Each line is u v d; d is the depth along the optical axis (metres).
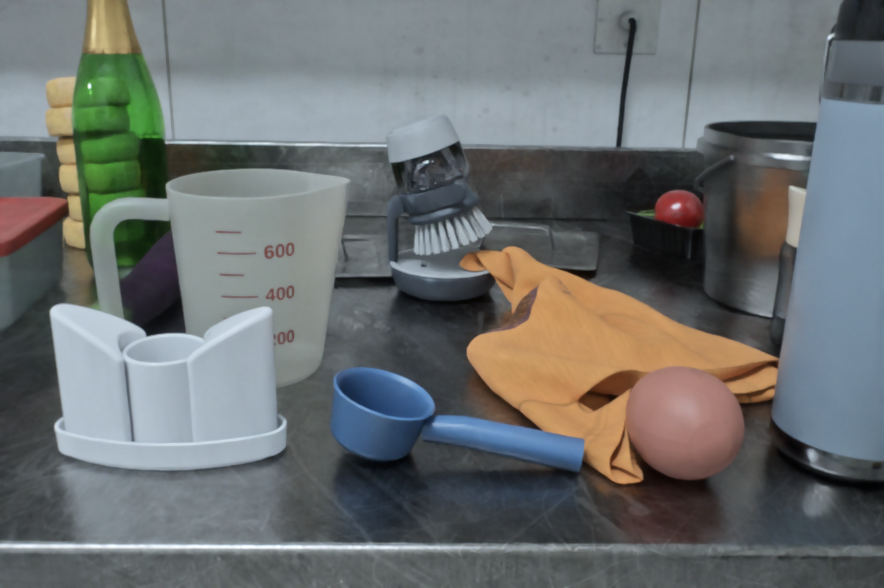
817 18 1.022
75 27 1.006
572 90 1.042
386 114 1.045
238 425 0.450
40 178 1.018
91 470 0.447
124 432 0.443
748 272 0.700
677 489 0.440
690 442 0.416
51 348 0.609
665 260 0.873
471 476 0.449
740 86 1.045
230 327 0.439
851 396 0.428
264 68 1.025
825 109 0.420
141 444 0.441
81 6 0.999
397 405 0.488
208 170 1.020
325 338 0.639
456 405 0.532
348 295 0.740
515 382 0.535
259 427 0.456
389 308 0.709
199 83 1.029
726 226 0.707
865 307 0.414
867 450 0.432
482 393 0.550
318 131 1.050
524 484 0.442
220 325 0.456
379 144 1.017
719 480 0.450
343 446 0.452
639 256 0.886
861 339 0.418
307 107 1.041
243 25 1.009
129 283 0.626
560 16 1.014
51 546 0.384
